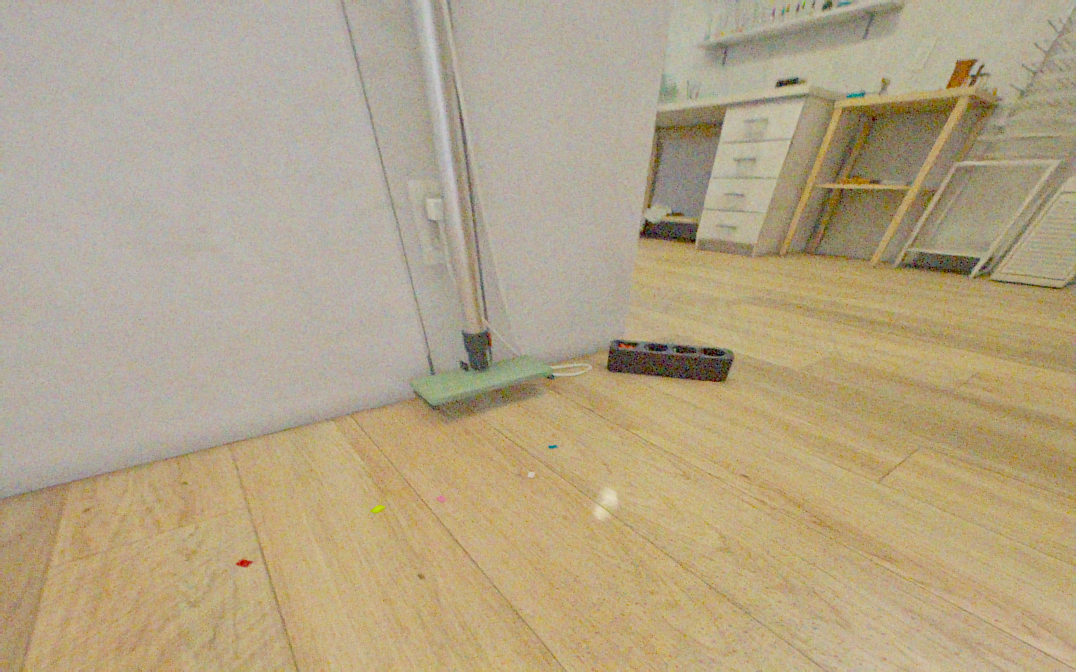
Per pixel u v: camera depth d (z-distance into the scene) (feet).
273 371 1.879
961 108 5.529
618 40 1.908
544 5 1.668
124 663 1.067
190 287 1.537
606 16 1.820
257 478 1.736
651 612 1.235
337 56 1.398
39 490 1.636
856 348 3.397
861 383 2.769
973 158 6.503
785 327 3.873
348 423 2.146
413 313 2.097
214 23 1.213
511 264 2.284
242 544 1.422
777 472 1.867
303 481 1.726
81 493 1.627
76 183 1.242
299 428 2.091
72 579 1.283
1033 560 1.450
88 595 1.236
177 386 1.700
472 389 2.129
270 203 1.525
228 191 1.442
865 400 2.543
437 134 1.508
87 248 1.333
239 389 1.842
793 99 6.282
